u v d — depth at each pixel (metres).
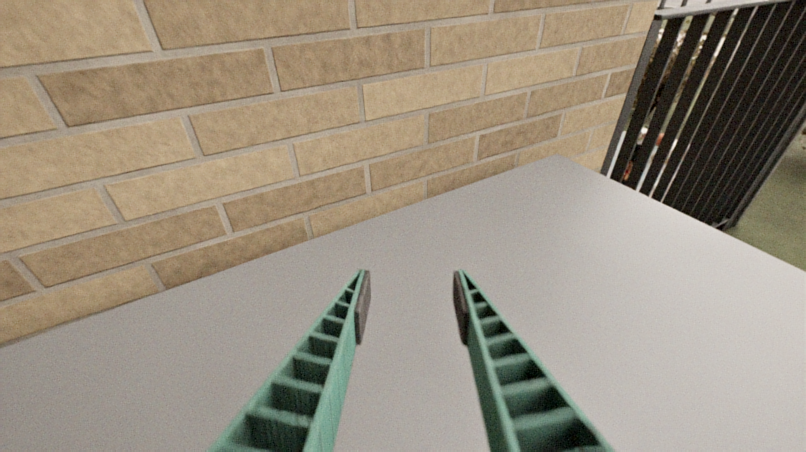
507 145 0.777
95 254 0.497
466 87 0.647
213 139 0.492
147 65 0.417
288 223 0.618
